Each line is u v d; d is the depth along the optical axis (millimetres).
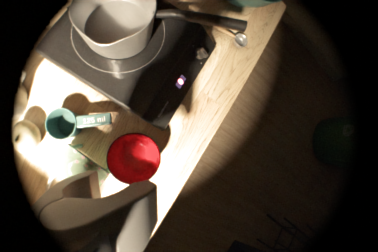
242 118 1491
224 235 1443
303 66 1733
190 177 1354
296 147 1682
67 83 332
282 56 1640
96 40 291
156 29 329
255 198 1533
